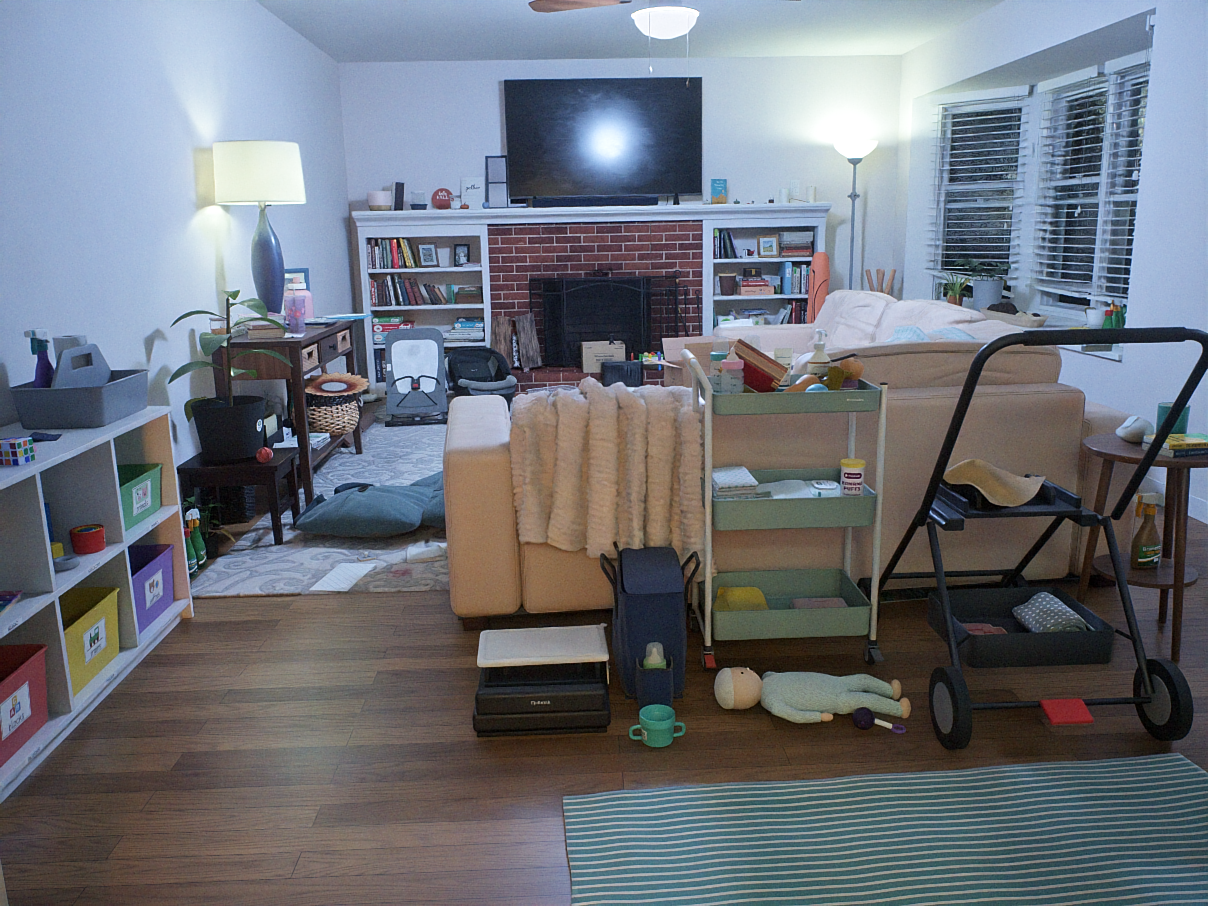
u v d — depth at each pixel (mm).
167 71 4059
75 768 2299
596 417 2883
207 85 4516
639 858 1907
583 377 7085
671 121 7219
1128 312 4487
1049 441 3121
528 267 7300
